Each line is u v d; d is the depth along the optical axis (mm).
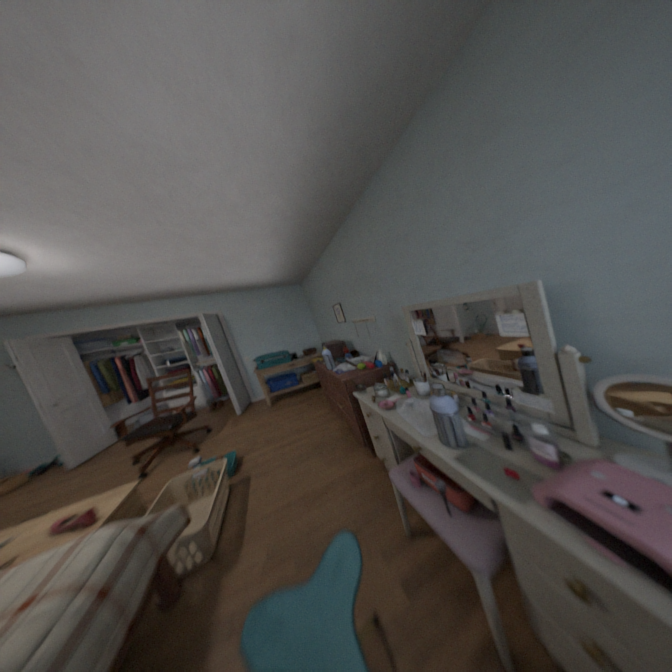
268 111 634
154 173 776
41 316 2235
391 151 885
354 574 547
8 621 483
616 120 393
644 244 410
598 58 389
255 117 644
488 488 471
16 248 1062
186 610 758
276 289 3191
